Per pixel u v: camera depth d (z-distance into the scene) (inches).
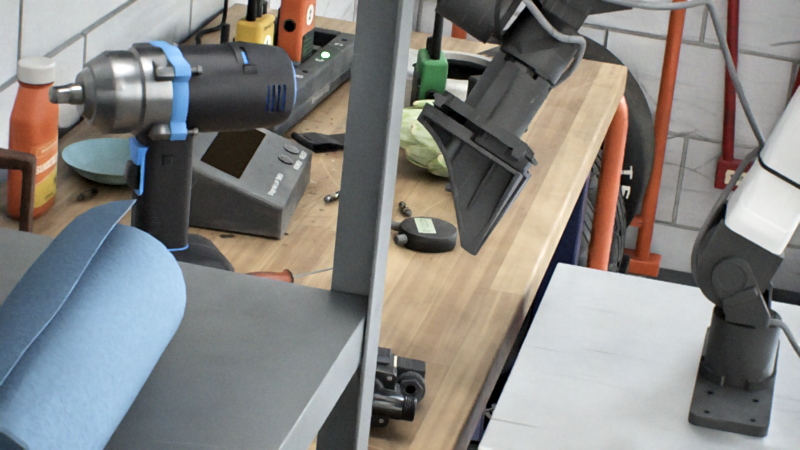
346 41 100.32
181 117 64.22
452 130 65.21
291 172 82.88
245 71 64.79
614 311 73.96
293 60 96.47
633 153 144.04
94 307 41.24
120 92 63.07
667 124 157.85
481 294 76.69
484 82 65.69
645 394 67.48
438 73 90.16
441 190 87.10
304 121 94.01
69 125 90.62
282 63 65.62
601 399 66.77
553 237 84.22
